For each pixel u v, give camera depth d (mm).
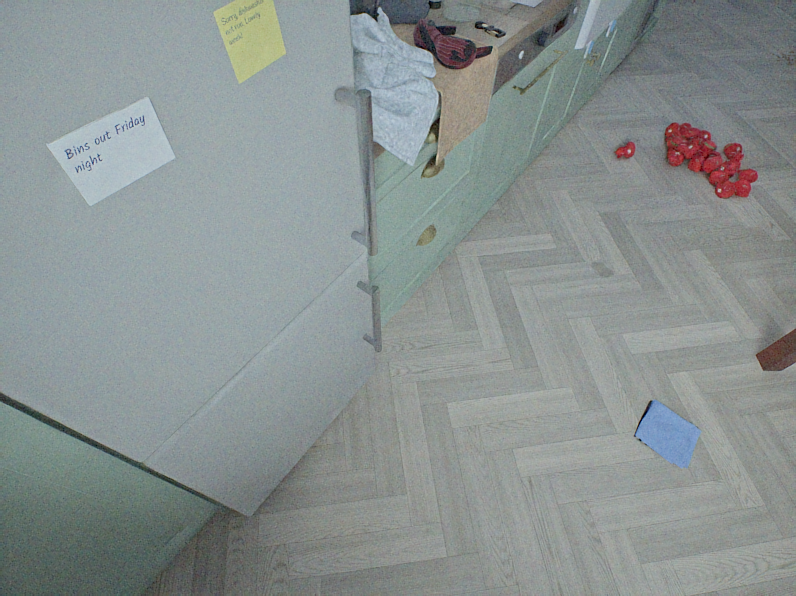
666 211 1982
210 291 614
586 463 1335
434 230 1345
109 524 802
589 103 2513
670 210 1986
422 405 1452
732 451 1349
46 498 642
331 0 523
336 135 664
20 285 399
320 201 718
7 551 631
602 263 1804
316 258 799
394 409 1445
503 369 1526
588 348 1571
